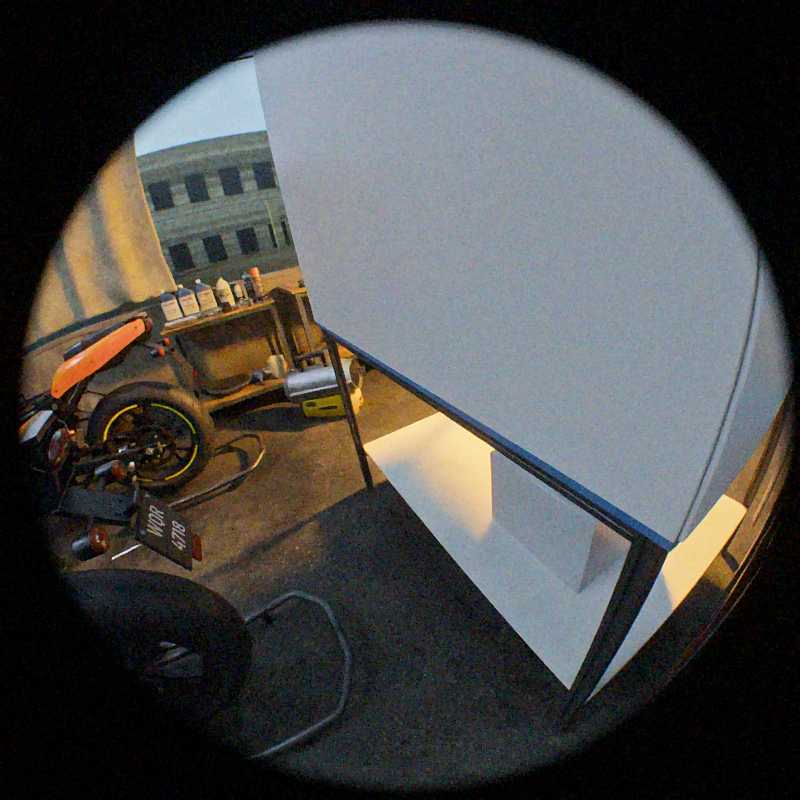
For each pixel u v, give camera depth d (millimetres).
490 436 523
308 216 853
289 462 1883
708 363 207
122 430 1687
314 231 853
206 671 724
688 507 252
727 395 201
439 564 1195
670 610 707
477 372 453
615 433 296
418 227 449
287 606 1124
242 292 2406
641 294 232
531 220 292
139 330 1381
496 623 980
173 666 946
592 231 247
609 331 267
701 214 176
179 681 729
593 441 322
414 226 456
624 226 223
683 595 728
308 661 951
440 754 700
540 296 317
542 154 255
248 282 2382
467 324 434
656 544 309
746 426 249
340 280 810
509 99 255
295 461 1883
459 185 352
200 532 1490
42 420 435
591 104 201
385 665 919
